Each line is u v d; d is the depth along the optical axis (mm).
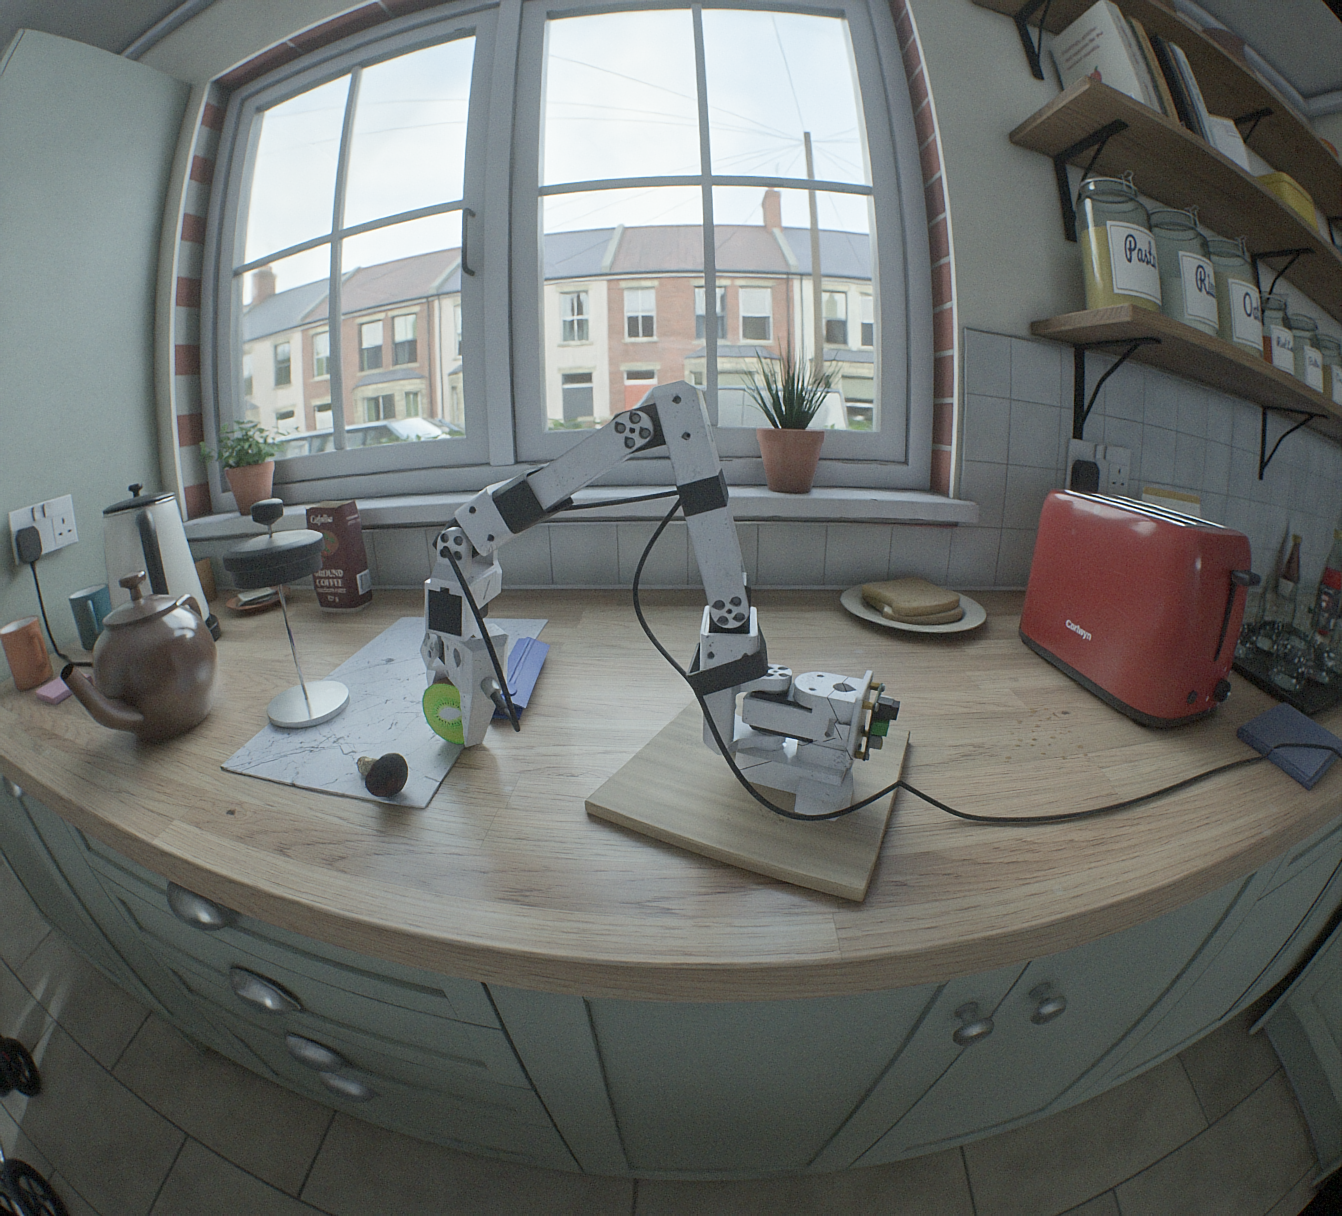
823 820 319
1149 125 333
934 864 281
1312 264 357
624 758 412
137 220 575
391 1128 534
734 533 333
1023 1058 364
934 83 532
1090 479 676
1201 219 495
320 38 565
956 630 588
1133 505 438
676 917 264
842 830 308
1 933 561
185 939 395
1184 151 341
